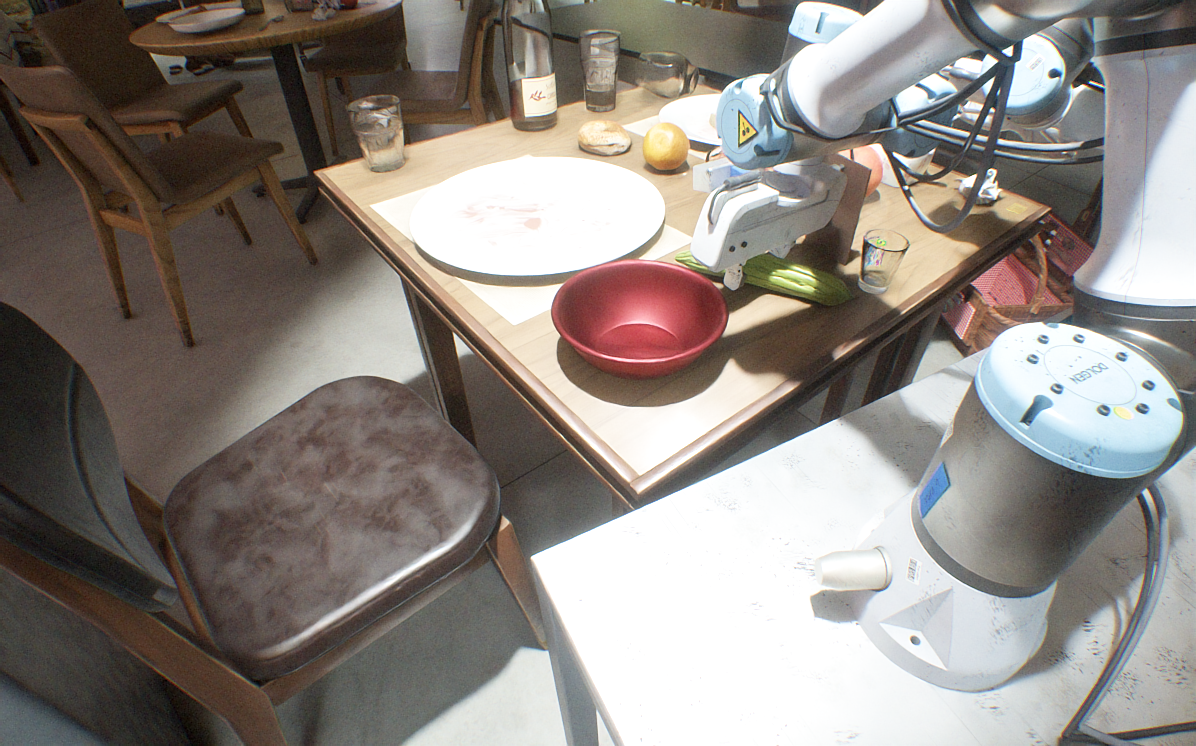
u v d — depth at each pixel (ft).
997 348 0.921
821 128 1.240
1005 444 0.879
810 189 1.972
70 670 2.287
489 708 3.359
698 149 3.210
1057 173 9.207
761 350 1.925
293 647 2.134
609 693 1.166
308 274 6.877
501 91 12.149
